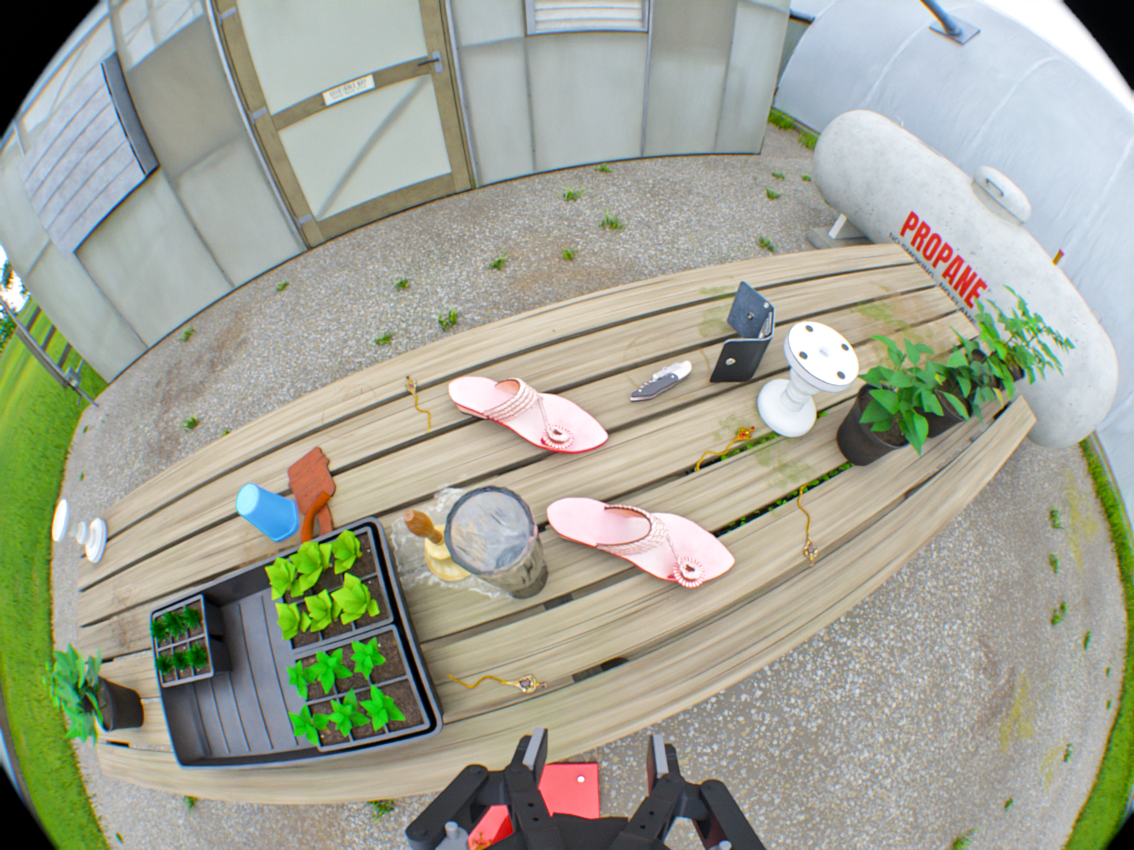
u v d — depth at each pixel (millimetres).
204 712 383
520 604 501
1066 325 775
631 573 1024
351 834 819
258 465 595
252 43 848
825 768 924
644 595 505
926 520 531
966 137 1635
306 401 655
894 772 863
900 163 1281
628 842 100
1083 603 955
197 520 543
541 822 113
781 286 797
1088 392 718
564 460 594
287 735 393
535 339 700
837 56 2308
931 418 565
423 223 2225
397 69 1470
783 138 3128
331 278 2024
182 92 790
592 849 103
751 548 528
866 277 815
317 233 2145
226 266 1919
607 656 470
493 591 509
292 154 1604
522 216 2198
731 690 1088
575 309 734
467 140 2064
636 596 504
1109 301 937
